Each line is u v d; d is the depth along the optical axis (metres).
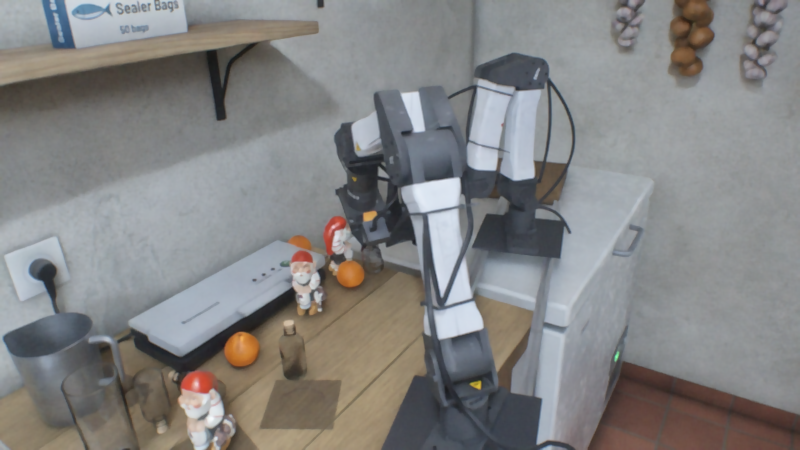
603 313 1.510
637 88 1.790
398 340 0.998
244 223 1.272
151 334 0.927
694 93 1.704
